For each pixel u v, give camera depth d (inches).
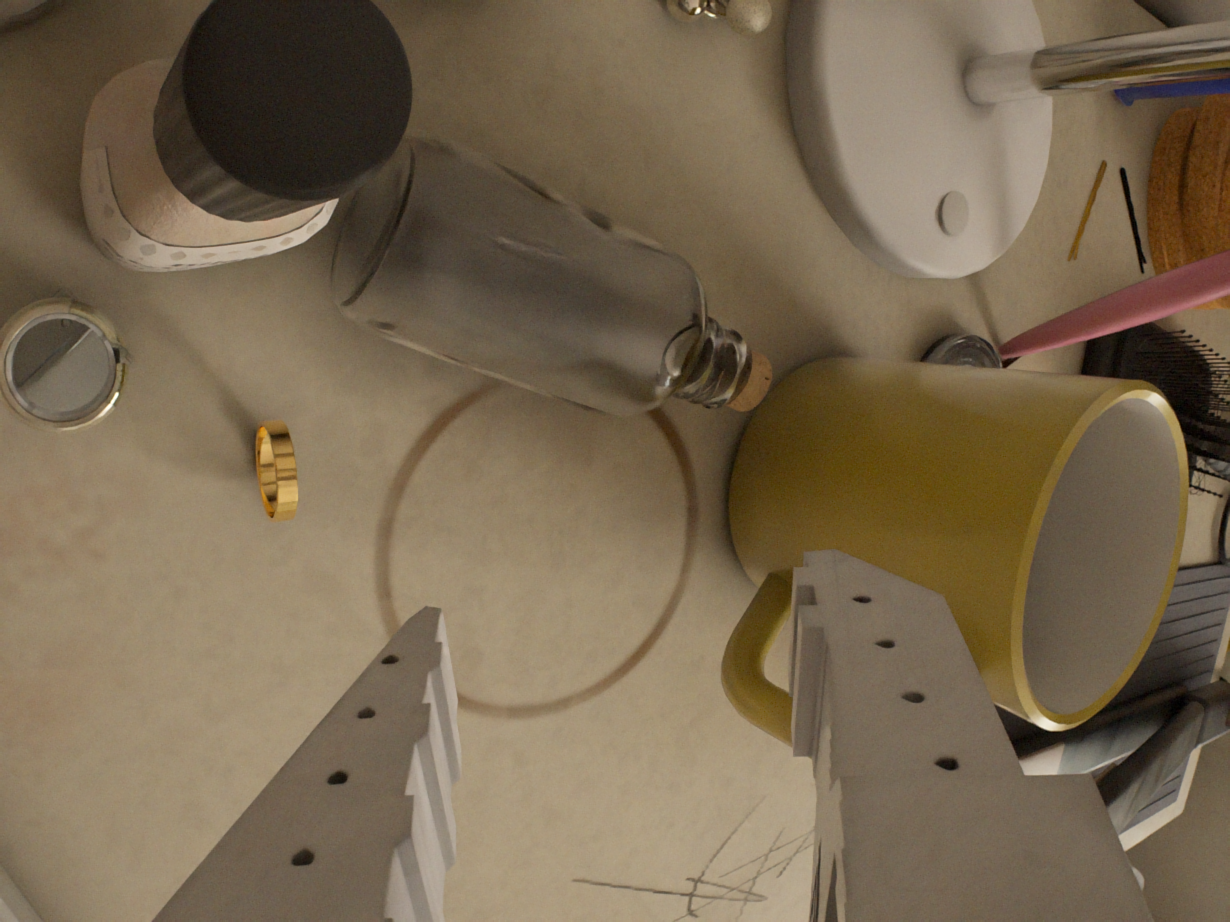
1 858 6.41
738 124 8.91
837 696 3.16
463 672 8.42
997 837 1.97
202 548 6.93
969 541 6.92
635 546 9.21
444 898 8.78
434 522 7.98
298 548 7.36
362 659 7.85
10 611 6.21
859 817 2.08
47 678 6.43
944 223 9.92
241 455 6.97
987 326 11.72
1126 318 10.48
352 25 3.08
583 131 8.02
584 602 9.00
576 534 8.80
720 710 10.32
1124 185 13.13
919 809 2.09
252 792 7.50
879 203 9.47
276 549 7.26
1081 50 8.23
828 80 8.81
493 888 9.09
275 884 2.50
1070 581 8.99
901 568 7.55
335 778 3.02
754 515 9.24
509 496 8.33
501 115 7.57
